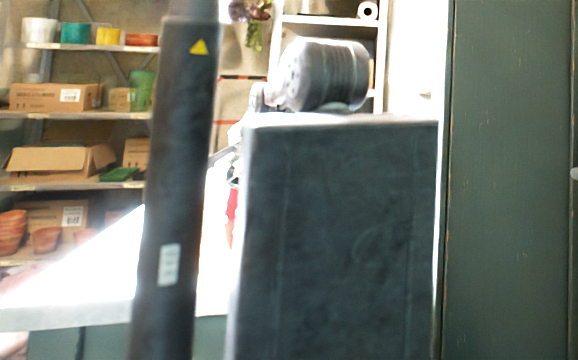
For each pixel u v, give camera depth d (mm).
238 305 408
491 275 816
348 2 3557
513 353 812
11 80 2987
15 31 3019
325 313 440
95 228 2933
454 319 793
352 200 461
